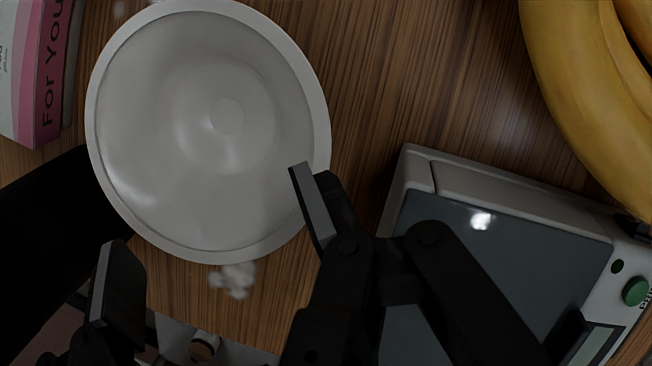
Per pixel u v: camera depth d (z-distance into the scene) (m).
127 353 0.104
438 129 0.199
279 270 0.251
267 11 0.189
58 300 0.172
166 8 0.148
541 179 0.199
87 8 0.201
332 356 0.069
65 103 0.221
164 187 0.202
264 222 0.188
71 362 0.092
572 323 0.148
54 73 0.196
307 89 0.154
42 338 1.371
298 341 0.073
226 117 0.214
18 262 0.142
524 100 0.184
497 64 0.180
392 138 0.206
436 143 0.202
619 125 0.125
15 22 0.166
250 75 0.194
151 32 0.158
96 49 0.212
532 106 0.185
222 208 0.201
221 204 0.203
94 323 0.099
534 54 0.133
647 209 0.128
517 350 0.063
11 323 0.130
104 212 0.212
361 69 0.194
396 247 0.097
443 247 0.087
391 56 0.189
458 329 0.071
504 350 0.064
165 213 0.198
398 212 0.154
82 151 0.225
